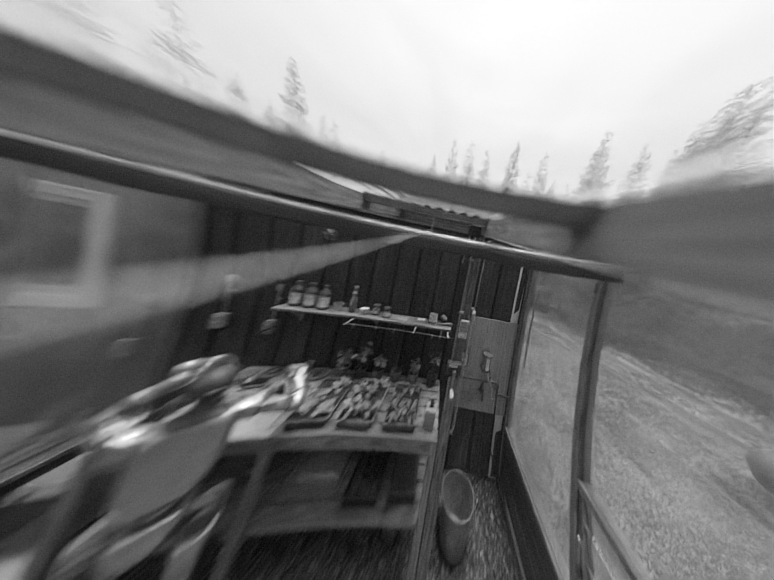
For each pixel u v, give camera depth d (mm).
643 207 233
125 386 1830
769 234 161
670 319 10851
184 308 1786
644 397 6132
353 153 264
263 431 1316
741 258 167
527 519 1560
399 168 268
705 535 3243
